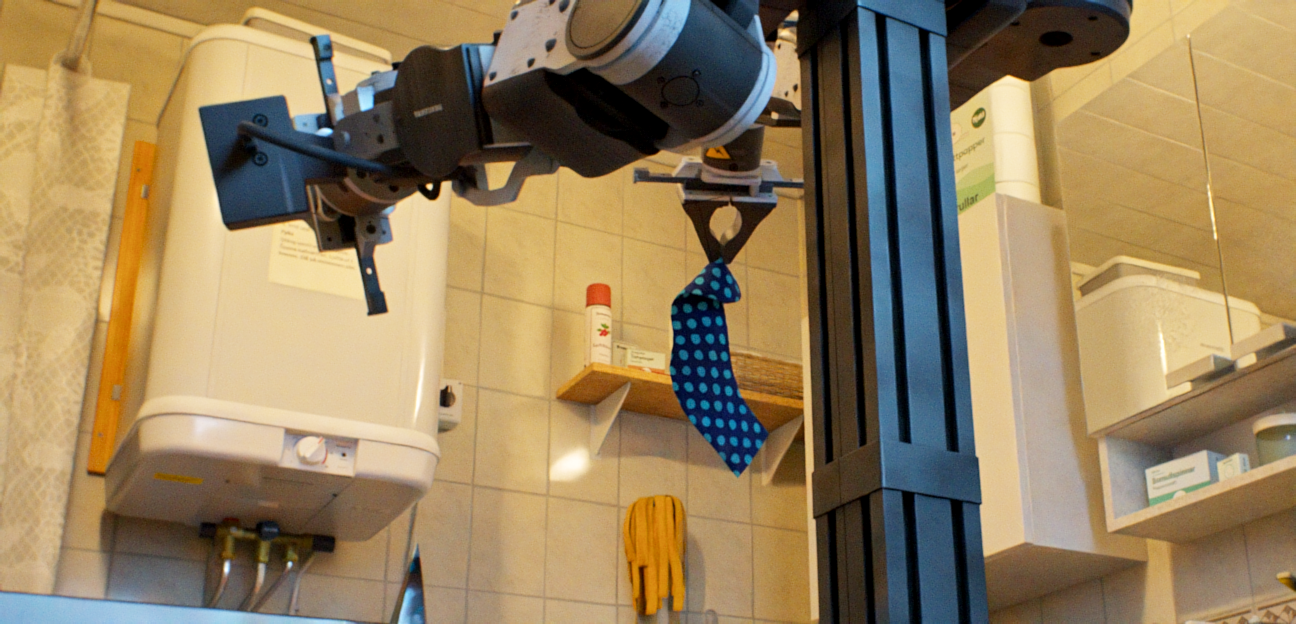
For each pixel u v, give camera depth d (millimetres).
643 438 3147
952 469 769
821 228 845
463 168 876
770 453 3278
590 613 2956
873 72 833
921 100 847
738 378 3124
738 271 3421
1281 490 2103
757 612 3155
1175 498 2176
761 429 1439
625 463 3106
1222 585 2273
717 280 1430
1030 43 996
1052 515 2334
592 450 3073
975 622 746
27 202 2383
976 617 748
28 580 2154
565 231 3213
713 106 698
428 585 2804
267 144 829
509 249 3127
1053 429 2395
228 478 2351
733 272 3412
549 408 3056
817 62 885
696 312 1427
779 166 3498
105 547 2532
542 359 3084
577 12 694
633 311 3237
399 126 787
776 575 3210
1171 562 2369
